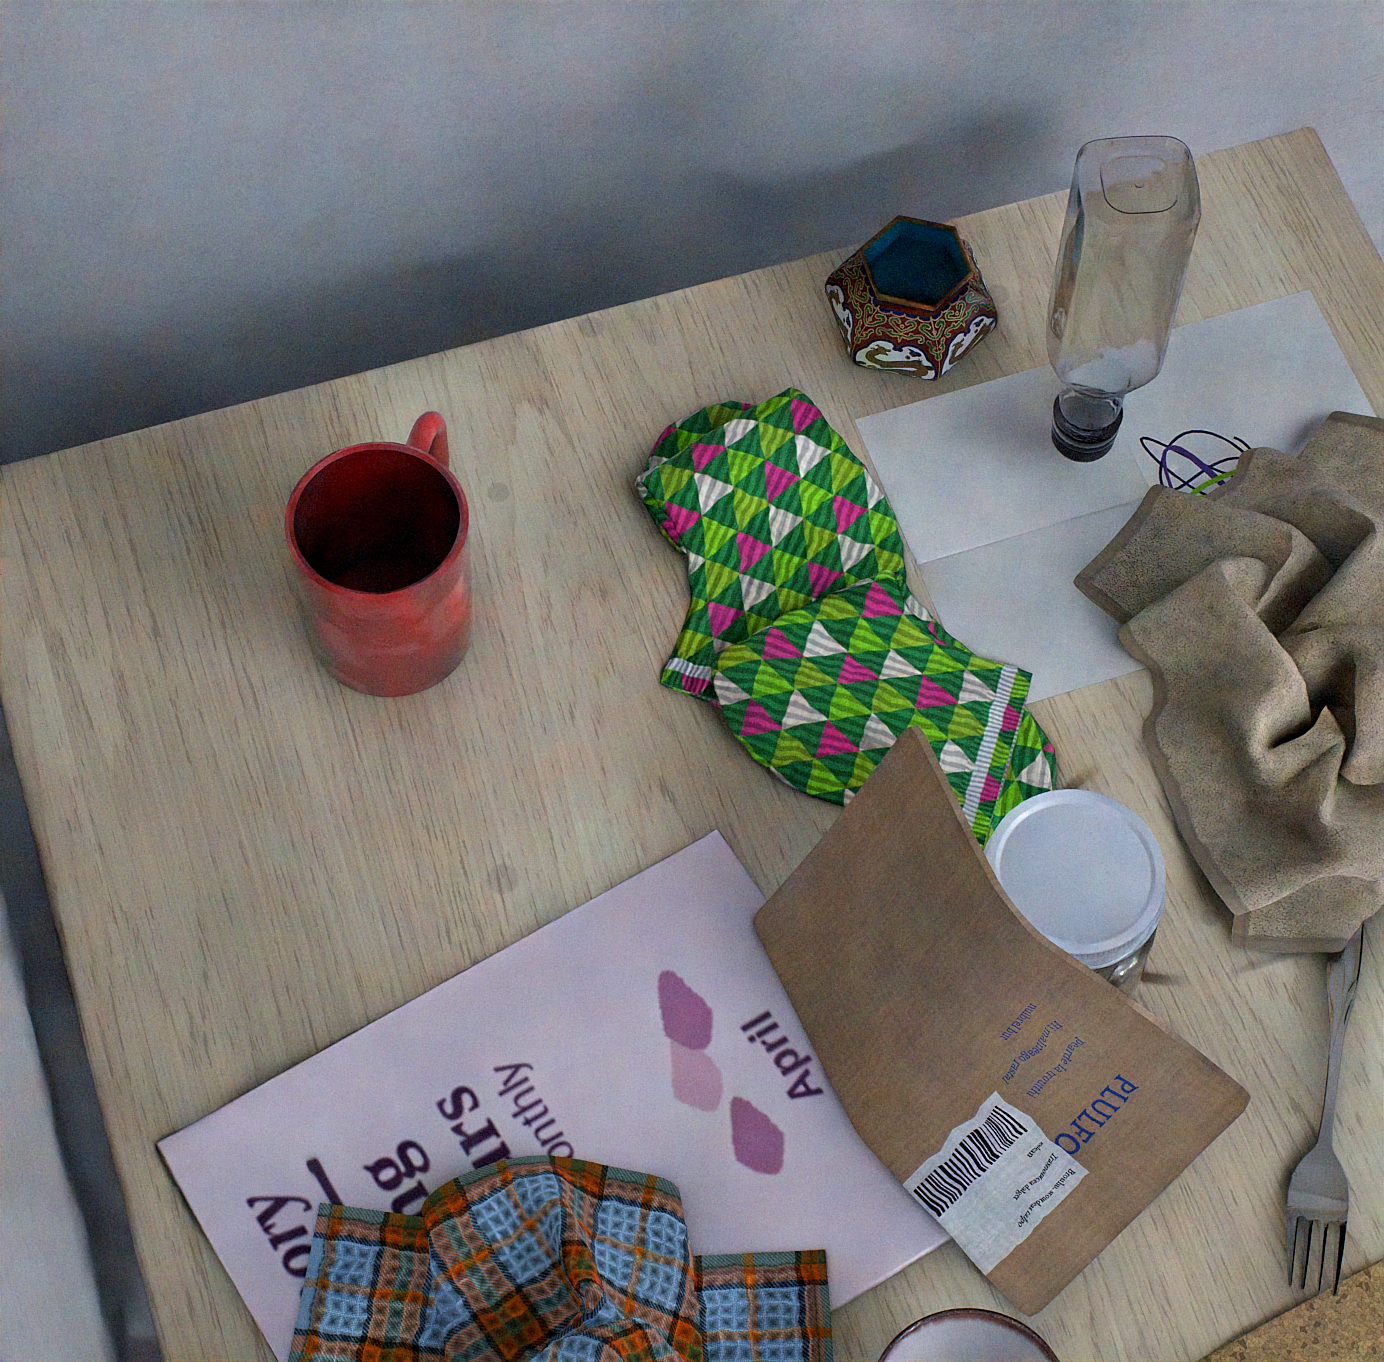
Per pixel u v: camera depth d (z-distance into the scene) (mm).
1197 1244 1330
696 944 1386
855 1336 1310
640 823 1419
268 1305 1308
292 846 1412
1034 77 1710
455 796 1424
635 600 1473
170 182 1558
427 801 1423
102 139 1515
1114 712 1448
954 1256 1326
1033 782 1425
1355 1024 1377
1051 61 1703
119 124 1509
